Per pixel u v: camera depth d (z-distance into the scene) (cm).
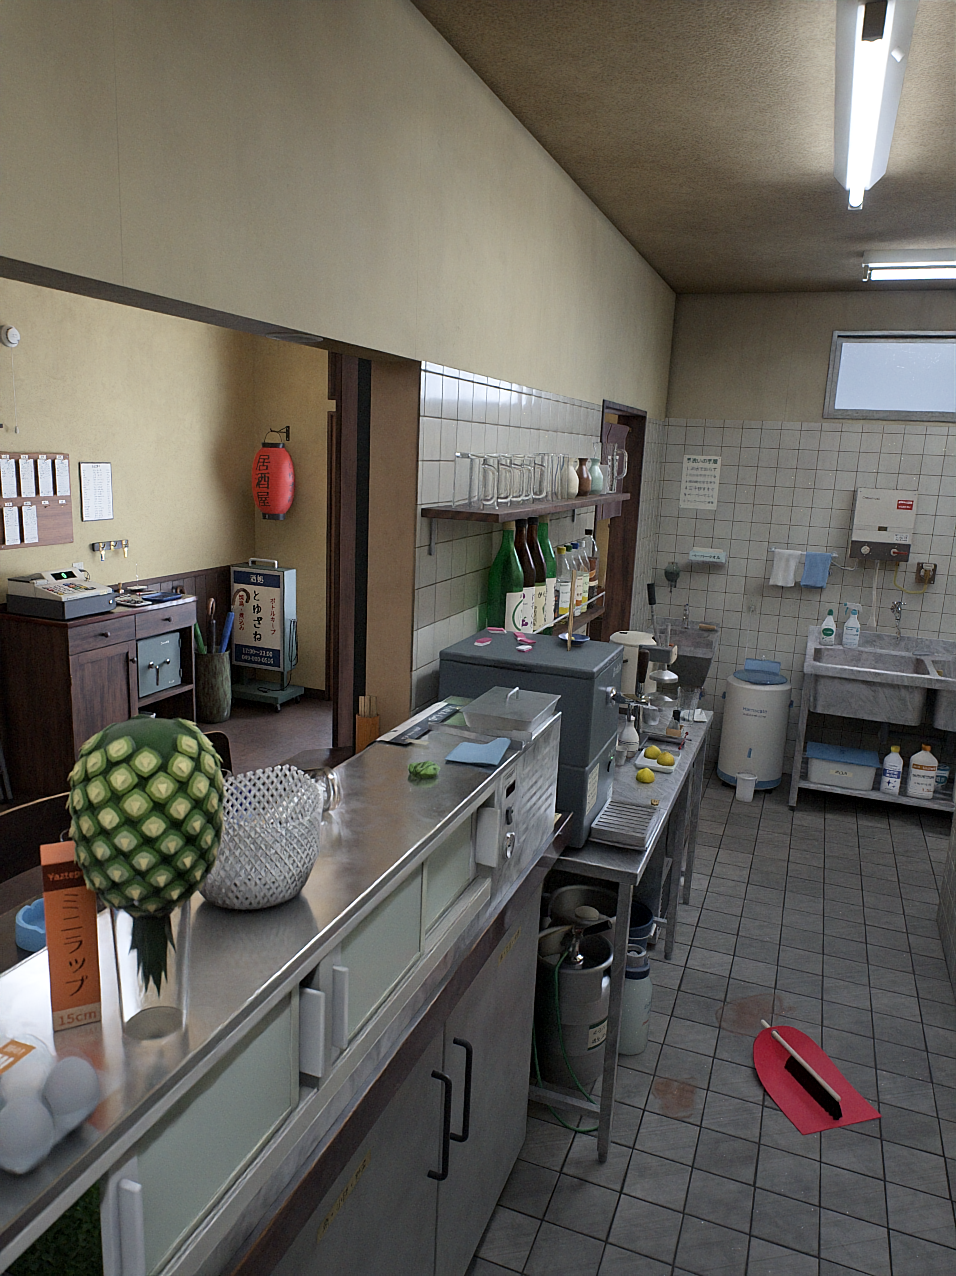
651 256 407.7
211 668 559.9
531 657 220.9
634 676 336.2
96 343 473.5
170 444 535.6
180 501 549.8
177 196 127.1
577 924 278.0
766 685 478.0
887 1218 218.6
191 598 500.3
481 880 162.6
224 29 132.1
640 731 321.3
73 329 458.4
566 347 314.0
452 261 216.6
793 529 499.7
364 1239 132.9
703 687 528.1
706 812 462.9
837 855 419.3
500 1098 196.0
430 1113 154.0
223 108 133.9
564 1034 254.6
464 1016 165.3
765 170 279.2
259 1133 98.3
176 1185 84.9
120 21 114.0
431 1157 157.2
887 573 486.7
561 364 310.8
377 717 223.9
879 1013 300.3
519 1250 205.2
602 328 357.4
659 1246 207.8
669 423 512.9
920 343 467.6
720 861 407.6
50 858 82.5
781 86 216.0
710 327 495.7
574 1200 219.5
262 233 146.2
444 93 202.0
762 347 488.2
